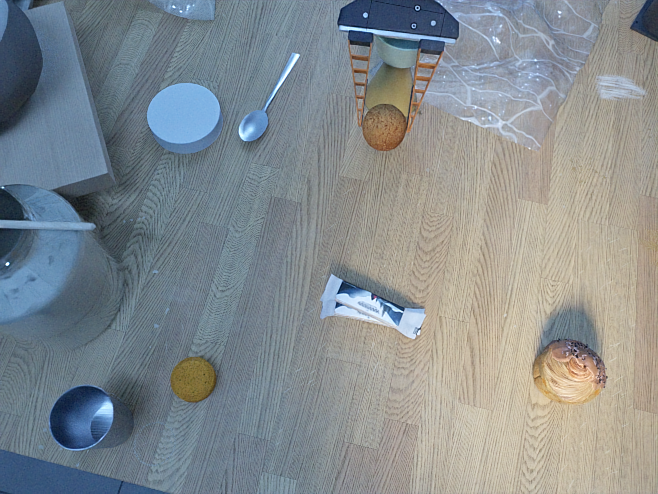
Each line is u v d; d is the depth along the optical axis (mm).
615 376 758
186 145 849
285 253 812
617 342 775
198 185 850
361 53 948
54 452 707
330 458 712
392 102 871
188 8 953
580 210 848
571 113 913
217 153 871
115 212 830
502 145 888
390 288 796
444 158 876
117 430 653
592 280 808
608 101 923
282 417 729
